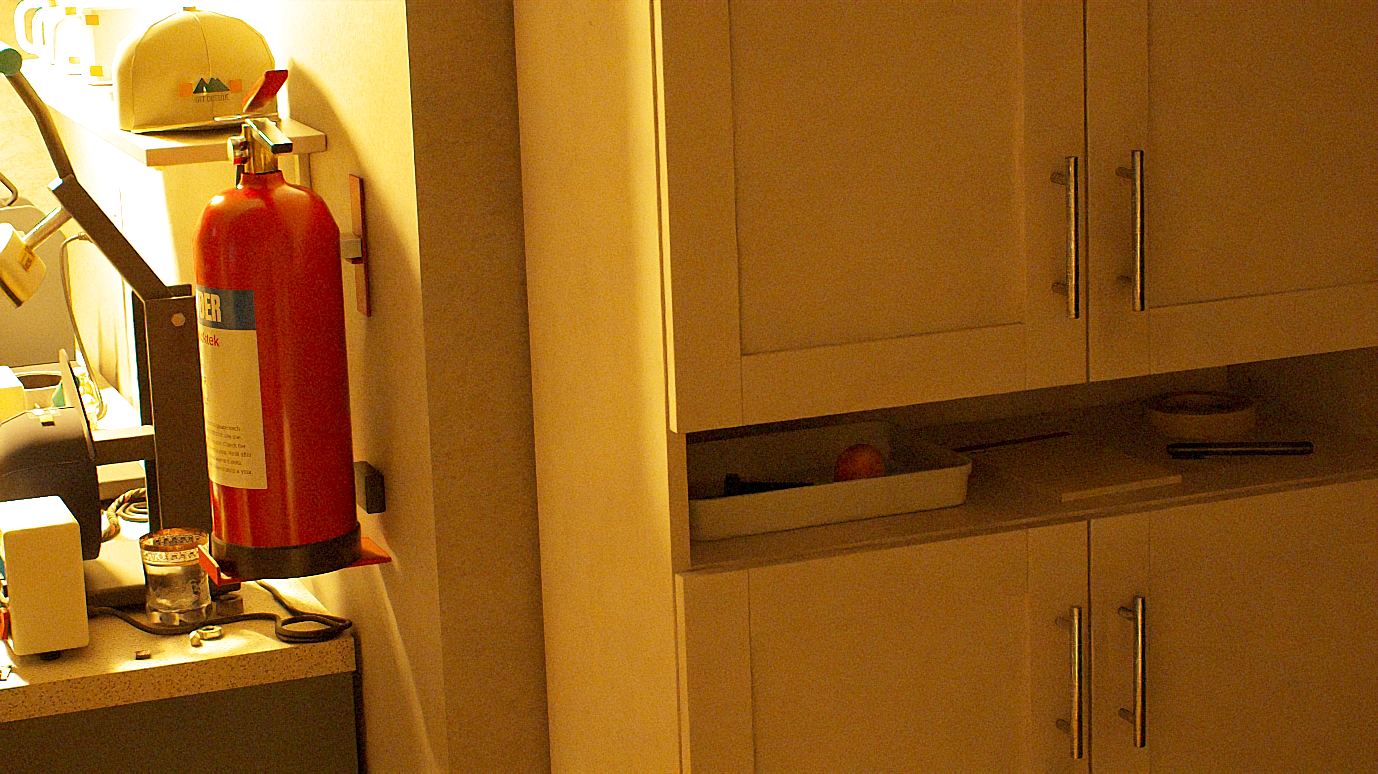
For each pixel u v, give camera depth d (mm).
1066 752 2662
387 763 3119
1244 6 2591
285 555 2926
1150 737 2701
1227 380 3095
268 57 3160
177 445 3306
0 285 3174
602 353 2616
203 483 3325
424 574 2887
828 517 2623
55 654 3116
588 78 2569
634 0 2438
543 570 2856
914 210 2513
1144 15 2548
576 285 2664
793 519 2611
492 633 2873
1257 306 2645
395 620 3016
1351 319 2684
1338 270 2678
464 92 2759
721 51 2414
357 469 3014
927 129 2503
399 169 2806
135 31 3141
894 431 2821
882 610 2566
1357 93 2650
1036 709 2642
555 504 2796
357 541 2983
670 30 2395
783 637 2545
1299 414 2971
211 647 3140
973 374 2555
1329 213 2663
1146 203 2584
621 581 2638
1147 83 2562
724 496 2690
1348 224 2673
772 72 2442
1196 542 2669
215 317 2893
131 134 3112
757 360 2478
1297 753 2764
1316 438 2872
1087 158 2556
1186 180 2603
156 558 3177
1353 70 2644
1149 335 2611
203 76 3096
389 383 2932
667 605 2529
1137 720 2640
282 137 2840
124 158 4195
